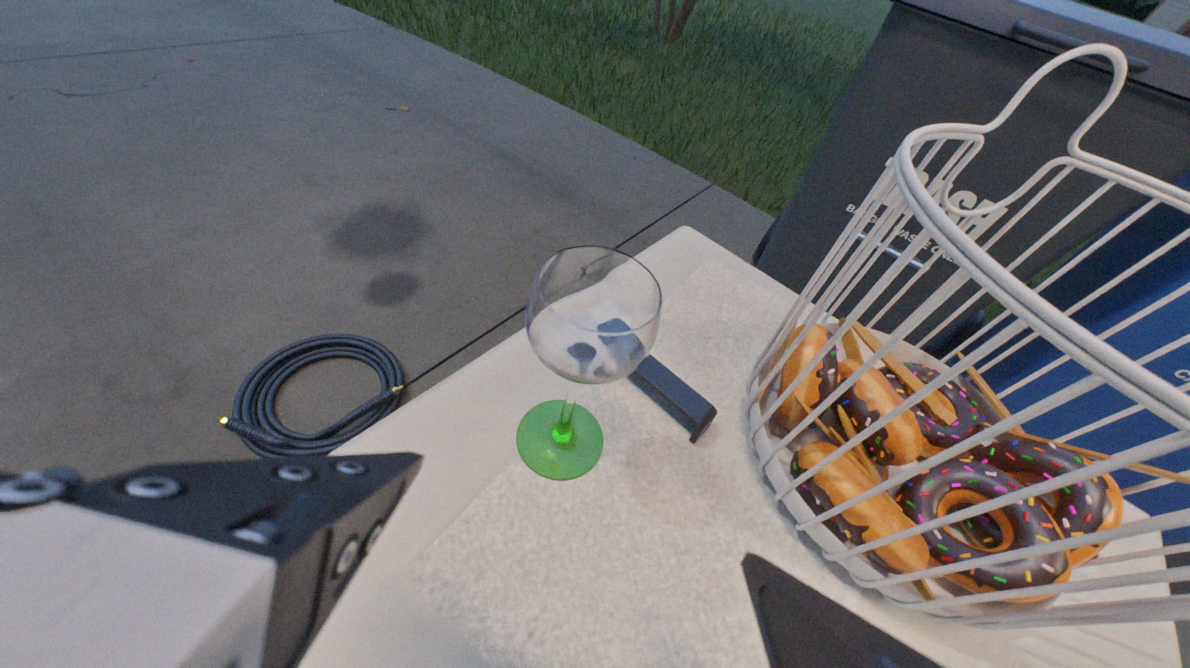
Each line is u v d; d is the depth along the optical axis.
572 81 2.839
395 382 1.156
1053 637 0.334
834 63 4.406
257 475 0.076
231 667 0.052
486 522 0.309
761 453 0.351
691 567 0.315
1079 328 0.156
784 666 0.099
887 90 0.890
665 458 0.368
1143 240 0.996
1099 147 0.763
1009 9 0.722
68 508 0.051
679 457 0.371
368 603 0.268
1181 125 0.696
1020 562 0.291
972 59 0.792
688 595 0.303
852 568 0.303
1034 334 0.382
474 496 0.321
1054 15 0.700
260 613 0.054
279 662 0.065
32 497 0.050
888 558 0.279
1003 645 0.323
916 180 0.218
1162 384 0.143
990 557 0.222
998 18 0.732
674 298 0.504
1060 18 0.698
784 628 0.103
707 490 0.356
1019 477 0.348
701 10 5.179
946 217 0.196
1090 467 0.169
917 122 0.891
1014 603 0.318
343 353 1.199
